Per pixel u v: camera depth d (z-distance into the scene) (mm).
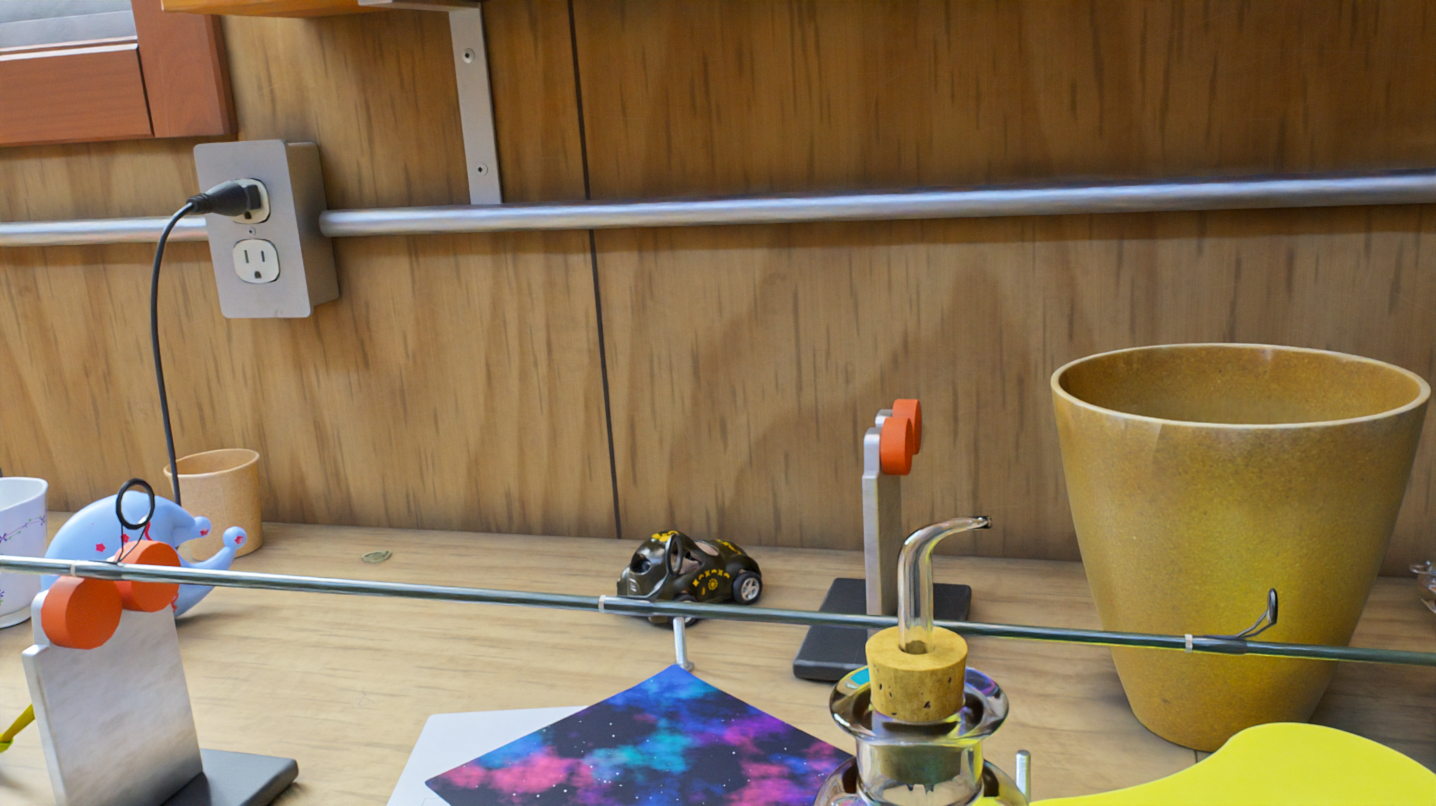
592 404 814
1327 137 647
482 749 575
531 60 761
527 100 769
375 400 862
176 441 923
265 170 784
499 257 804
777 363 769
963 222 713
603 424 816
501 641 688
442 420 851
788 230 744
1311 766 454
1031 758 538
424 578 786
